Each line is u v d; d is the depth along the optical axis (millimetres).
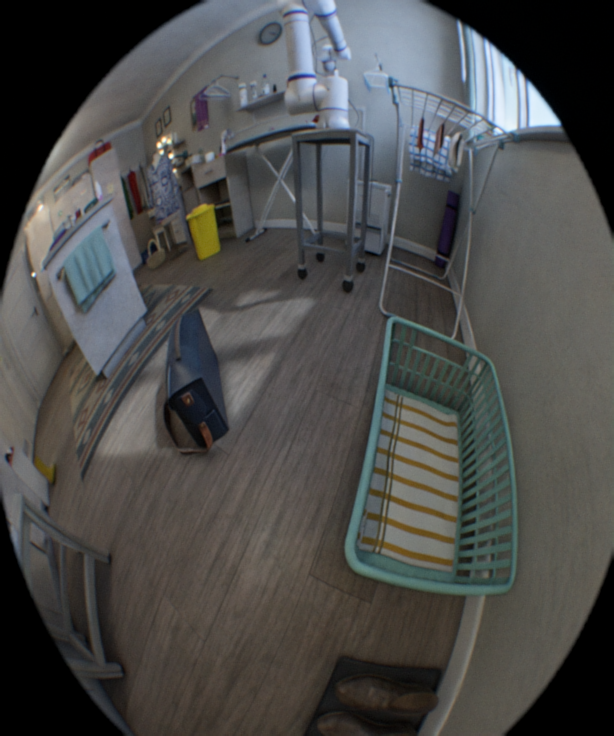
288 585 436
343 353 868
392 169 1223
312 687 276
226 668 286
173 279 1577
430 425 621
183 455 632
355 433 669
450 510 467
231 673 280
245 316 1054
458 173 929
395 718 180
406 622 355
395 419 641
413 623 349
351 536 281
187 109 1051
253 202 1959
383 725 167
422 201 1282
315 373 813
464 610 323
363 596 412
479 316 761
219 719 170
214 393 611
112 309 799
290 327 976
